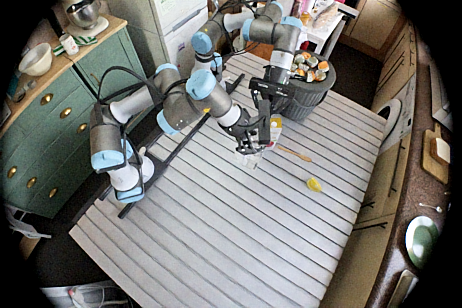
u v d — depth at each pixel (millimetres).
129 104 492
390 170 980
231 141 979
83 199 1614
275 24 528
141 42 1610
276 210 833
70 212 1562
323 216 820
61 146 1326
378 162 1161
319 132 1003
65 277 1335
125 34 1332
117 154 464
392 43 2110
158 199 852
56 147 1292
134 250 760
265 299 688
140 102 493
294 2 1435
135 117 1871
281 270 732
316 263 748
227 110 452
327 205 840
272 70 549
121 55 1407
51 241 1449
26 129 1042
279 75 546
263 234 791
